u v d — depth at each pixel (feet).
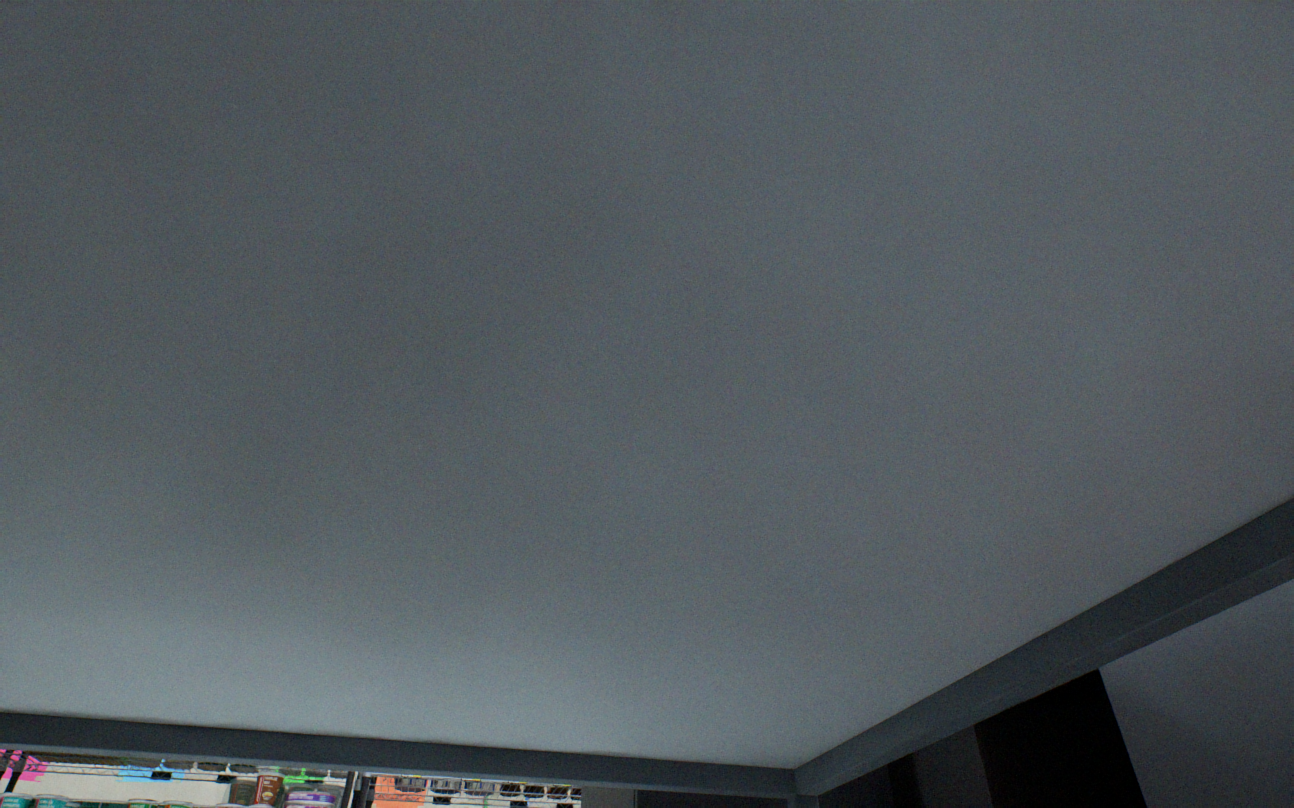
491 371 1.585
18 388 1.635
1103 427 1.731
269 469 1.882
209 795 13.754
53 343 1.521
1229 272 1.362
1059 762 4.528
